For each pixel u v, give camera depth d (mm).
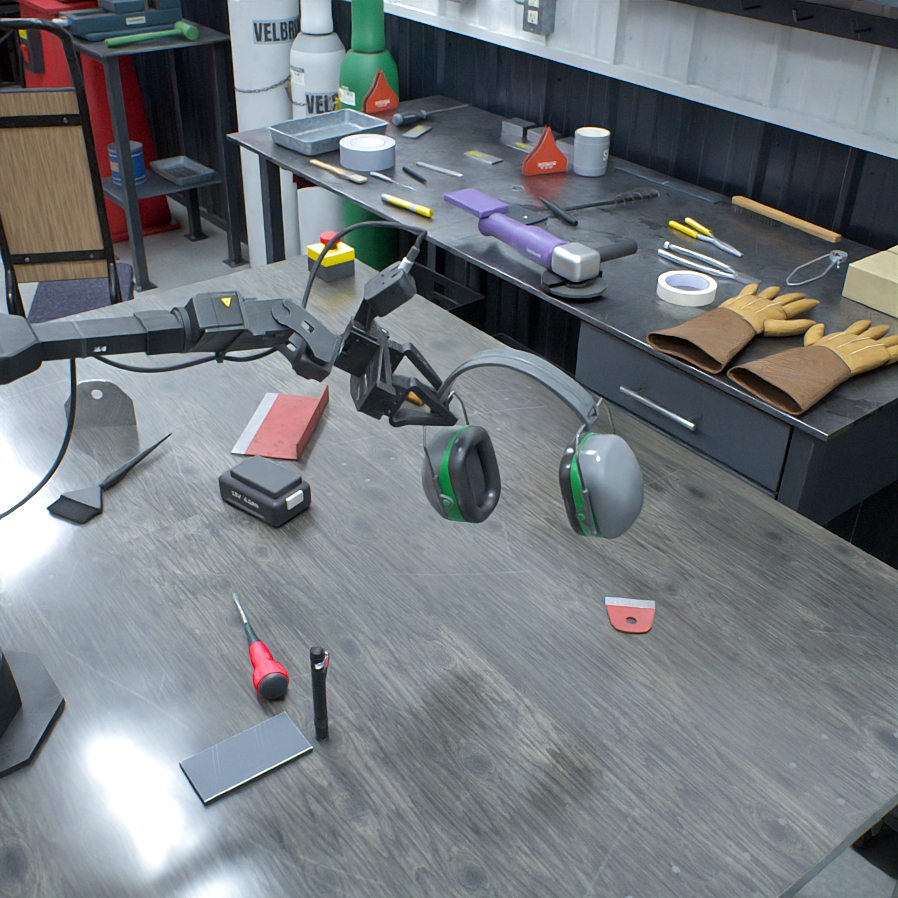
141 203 4461
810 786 1068
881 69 2049
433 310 1980
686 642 1241
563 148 2635
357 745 1100
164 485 1485
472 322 2930
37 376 1736
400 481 1506
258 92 3507
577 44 2653
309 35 3286
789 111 2242
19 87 4775
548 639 1240
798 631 1261
